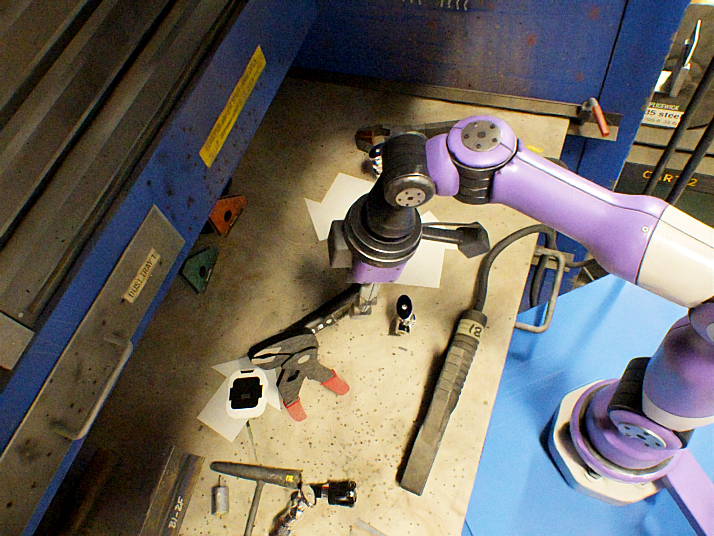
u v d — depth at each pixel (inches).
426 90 39.89
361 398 30.67
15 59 19.33
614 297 32.70
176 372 33.33
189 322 34.79
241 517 28.86
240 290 35.26
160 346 34.34
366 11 36.55
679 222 13.87
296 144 40.24
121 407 32.88
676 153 47.25
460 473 28.06
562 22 32.35
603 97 35.66
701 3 37.57
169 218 28.14
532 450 29.58
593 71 34.45
